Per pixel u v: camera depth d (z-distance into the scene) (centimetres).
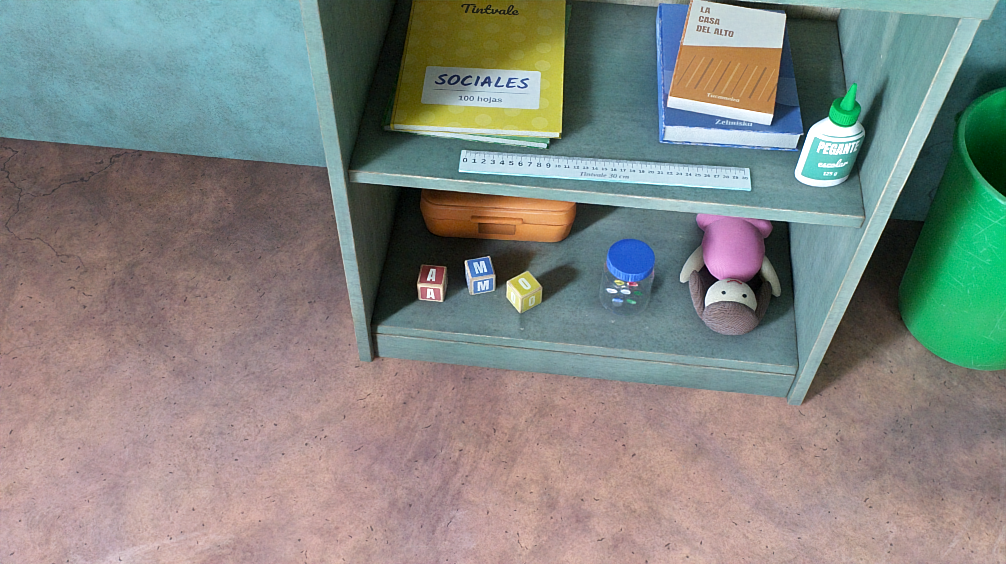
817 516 122.4
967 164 115.8
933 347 135.8
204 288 142.6
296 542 119.6
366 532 120.4
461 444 127.9
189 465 125.6
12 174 155.8
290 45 139.5
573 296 133.7
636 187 107.4
